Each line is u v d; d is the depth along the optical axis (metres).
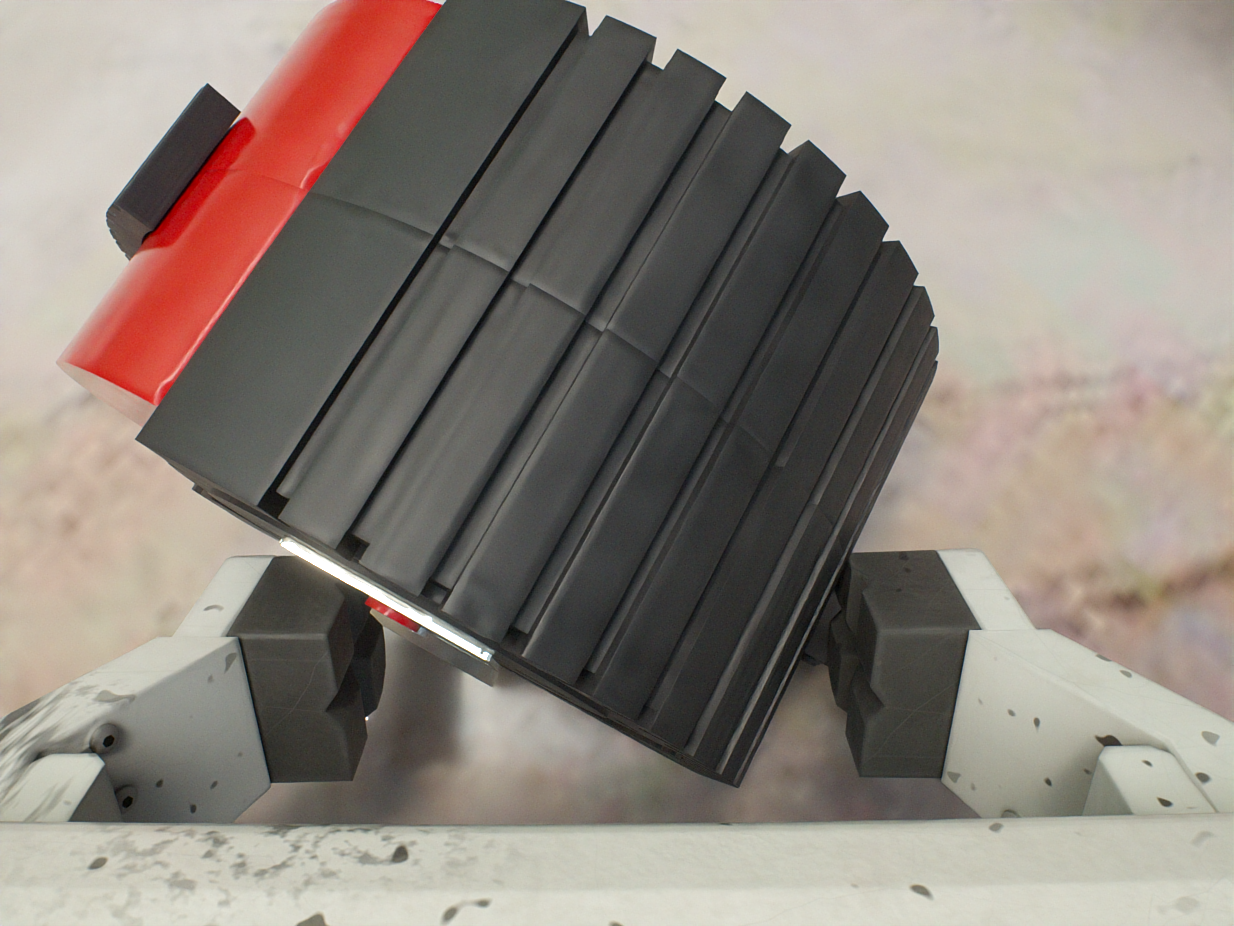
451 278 0.072
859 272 0.083
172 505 0.145
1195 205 0.165
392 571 0.067
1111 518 0.150
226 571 0.098
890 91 0.168
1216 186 0.166
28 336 0.152
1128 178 0.166
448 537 0.068
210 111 0.087
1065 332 0.158
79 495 0.145
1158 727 0.073
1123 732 0.075
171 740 0.083
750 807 0.137
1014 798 0.086
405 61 0.081
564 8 0.079
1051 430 0.153
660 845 0.054
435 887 0.051
